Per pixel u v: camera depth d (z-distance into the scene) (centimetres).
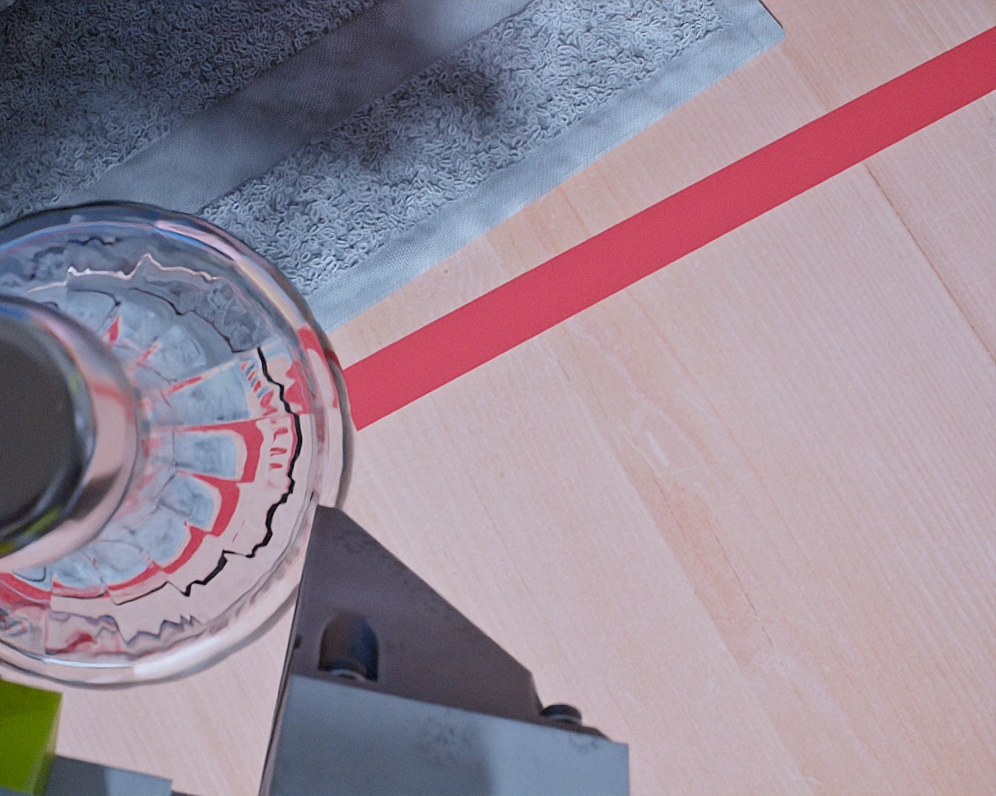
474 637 23.3
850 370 43.5
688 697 41.3
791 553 42.2
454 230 44.7
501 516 42.8
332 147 45.5
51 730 17.5
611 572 42.3
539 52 46.1
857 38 46.4
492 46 46.2
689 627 41.8
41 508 17.7
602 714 41.2
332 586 23.8
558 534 42.6
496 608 42.1
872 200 44.9
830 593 41.9
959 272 44.2
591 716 41.2
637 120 45.4
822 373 43.6
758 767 40.7
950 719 40.8
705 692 41.3
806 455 42.9
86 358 18.3
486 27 46.4
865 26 46.5
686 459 43.0
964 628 41.5
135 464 19.9
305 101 45.9
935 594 41.7
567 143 45.3
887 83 45.9
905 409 43.2
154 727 41.5
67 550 19.2
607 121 45.4
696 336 44.0
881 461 42.8
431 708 20.6
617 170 45.4
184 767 41.2
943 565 42.0
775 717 41.0
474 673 22.1
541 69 45.9
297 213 45.0
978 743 40.6
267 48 46.5
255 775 41.1
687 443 43.2
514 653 41.8
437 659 22.3
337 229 44.8
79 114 46.1
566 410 43.5
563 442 43.3
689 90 45.6
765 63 46.2
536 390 43.7
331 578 24.0
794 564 42.1
